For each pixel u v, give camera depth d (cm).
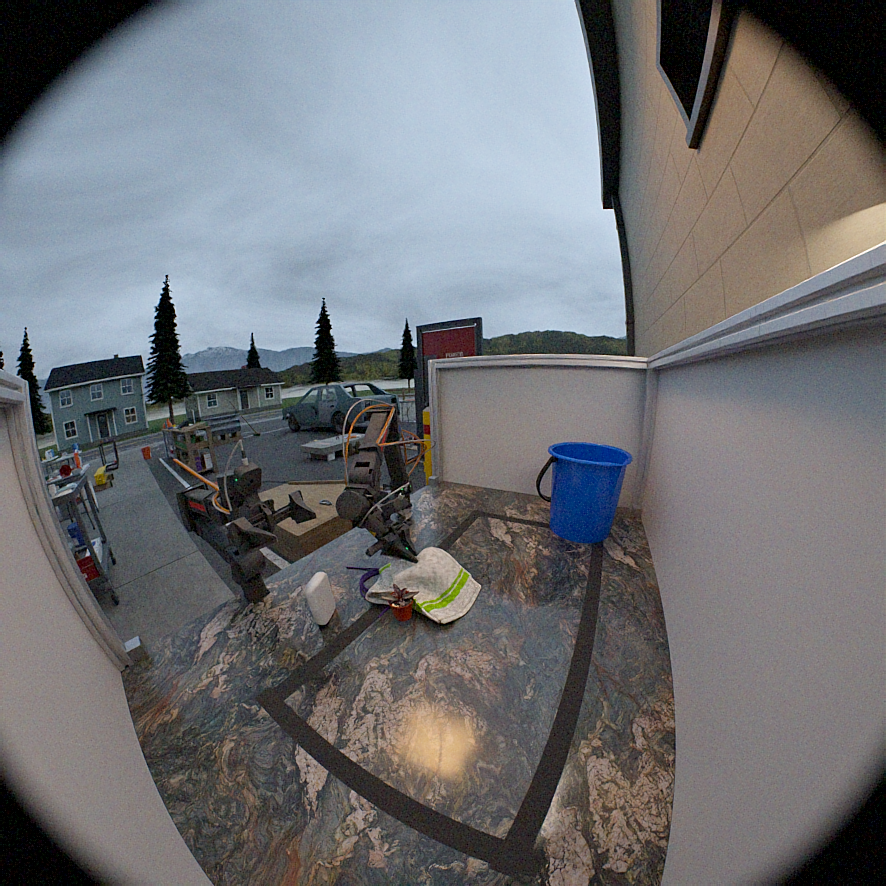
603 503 72.0
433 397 125.1
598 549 72.9
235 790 15.1
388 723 30.7
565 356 92.0
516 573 66.8
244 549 37.3
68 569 19.5
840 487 8.4
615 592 54.9
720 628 22.8
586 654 40.4
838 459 8.8
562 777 20.4
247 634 44.2
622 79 43.1
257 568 52.9
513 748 26.0
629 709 27.7
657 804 12.2
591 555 70.6
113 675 20.4
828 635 6.1
